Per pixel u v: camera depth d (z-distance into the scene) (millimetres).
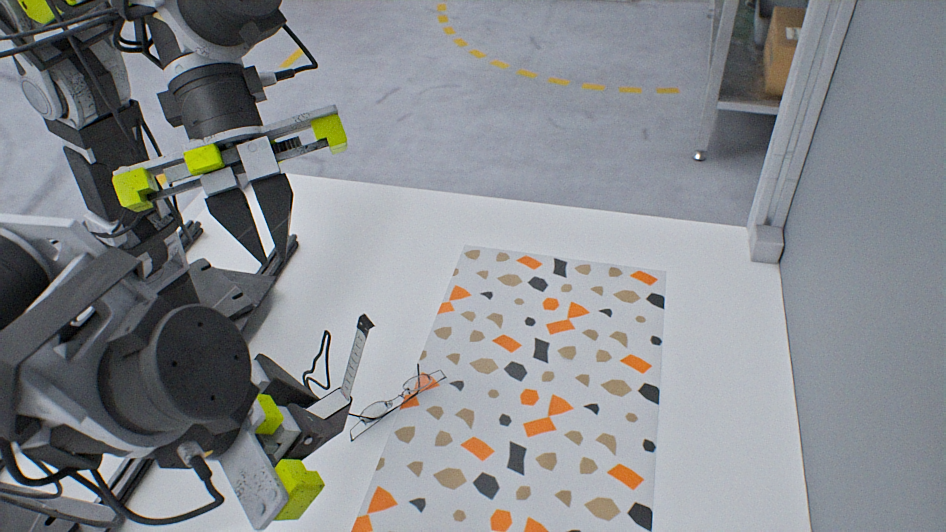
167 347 326
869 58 702
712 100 2499
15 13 571
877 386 567
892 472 517
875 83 673
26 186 2654
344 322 908
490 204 1093
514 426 778
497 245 1017
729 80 2604
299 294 950
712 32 2928
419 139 2832
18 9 572
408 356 861
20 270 346
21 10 574
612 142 2775
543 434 769
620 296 929
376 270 983
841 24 791
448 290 947
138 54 3521
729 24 2320
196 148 498
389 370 845
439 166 2679
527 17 3740
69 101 629
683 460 741
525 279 959
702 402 797
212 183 508
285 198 528
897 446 515
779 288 934
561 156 2709
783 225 973
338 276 976
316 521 700
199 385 335
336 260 1002
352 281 967
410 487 725
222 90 505
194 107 503
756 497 707
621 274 961
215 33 475
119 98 657
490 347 867
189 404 327
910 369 511
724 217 2394
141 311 331
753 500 704
